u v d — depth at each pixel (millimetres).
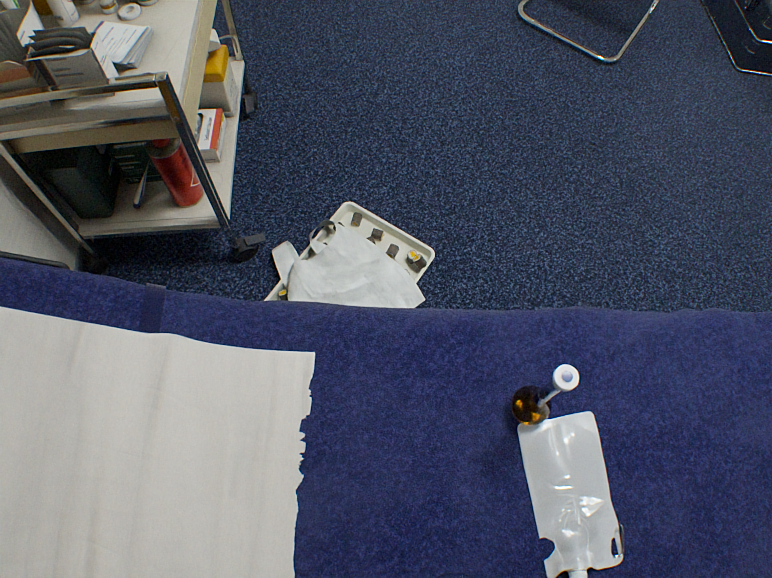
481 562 729
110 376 725
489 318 868
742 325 877
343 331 857
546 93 1898
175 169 1287
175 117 1036
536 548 736
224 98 1482
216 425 773
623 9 2114
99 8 1125
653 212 1720
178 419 743
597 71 1955
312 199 1699
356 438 794
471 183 1737
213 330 821
